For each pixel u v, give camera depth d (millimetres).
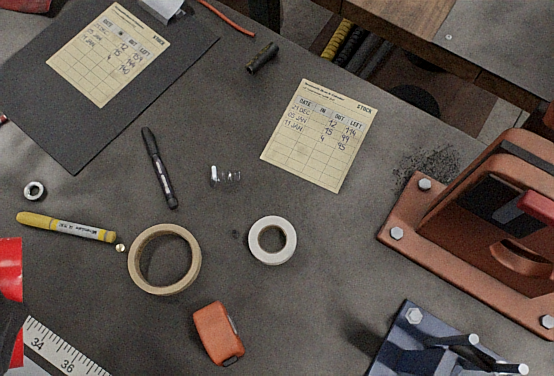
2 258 453
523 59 756
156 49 781
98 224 691
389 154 729
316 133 738
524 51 760
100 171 717
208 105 754
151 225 691
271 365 632
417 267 674
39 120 741
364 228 691
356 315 653
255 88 764
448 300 660
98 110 746
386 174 718
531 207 414
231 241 684
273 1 990
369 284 666
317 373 629
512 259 602
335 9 829
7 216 695
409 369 551
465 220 554
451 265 659
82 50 780
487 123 1722
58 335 642
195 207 700
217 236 686
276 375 628
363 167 722
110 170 718
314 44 1566
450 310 655
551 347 641
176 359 634
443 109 1493
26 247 680
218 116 748
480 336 645
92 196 705
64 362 630
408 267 674
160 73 768
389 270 672
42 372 1213
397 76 1529
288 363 633
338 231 690
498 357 629
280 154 727
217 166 721
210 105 754
